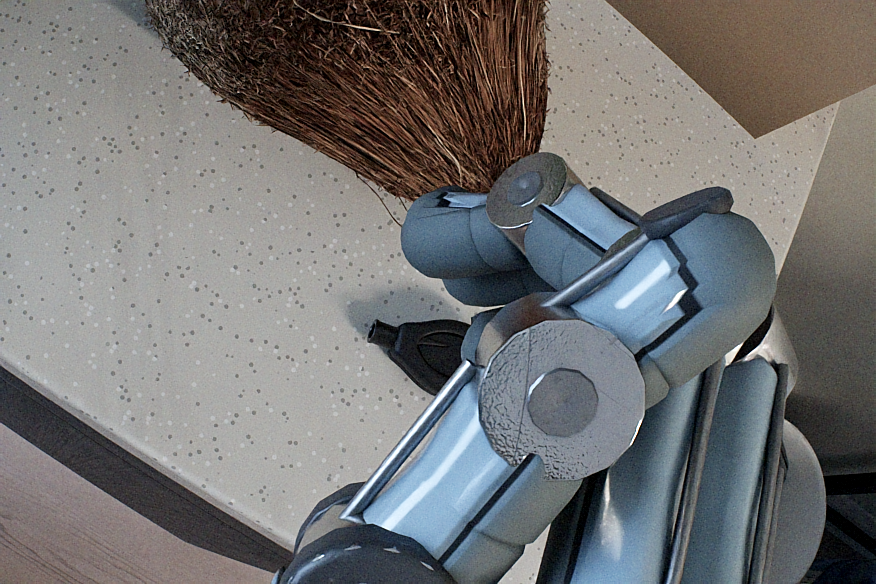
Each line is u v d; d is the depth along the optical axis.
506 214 0.168
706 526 0.142
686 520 0.126
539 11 0.266
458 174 0.277
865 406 1.105
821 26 0.321
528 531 0.117
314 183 0.317
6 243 0.277
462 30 0.243
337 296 0.314
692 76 0.381
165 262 0.295
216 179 0.305
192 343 0.294
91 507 1.074
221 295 0.300
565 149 0.354
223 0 0.235
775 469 0.149
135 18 0.302
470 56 0.251
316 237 0.314
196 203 0.301
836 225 0.852
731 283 0.111
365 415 0.311
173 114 0.303
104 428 0.284
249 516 0.294
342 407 0.309
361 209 0.321
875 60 0.318
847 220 0.838
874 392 1.067
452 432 0.117
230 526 0.504
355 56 0.241
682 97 0.379
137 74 0.300
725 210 0.114
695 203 0.114
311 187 0.316
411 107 0.256
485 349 0.120
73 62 0.293
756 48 0.349
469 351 0.209
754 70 0.359
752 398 0.151
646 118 0.370
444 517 0.117
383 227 0.323
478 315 0.215
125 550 1.080
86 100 0.293
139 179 0.296
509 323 0.118
